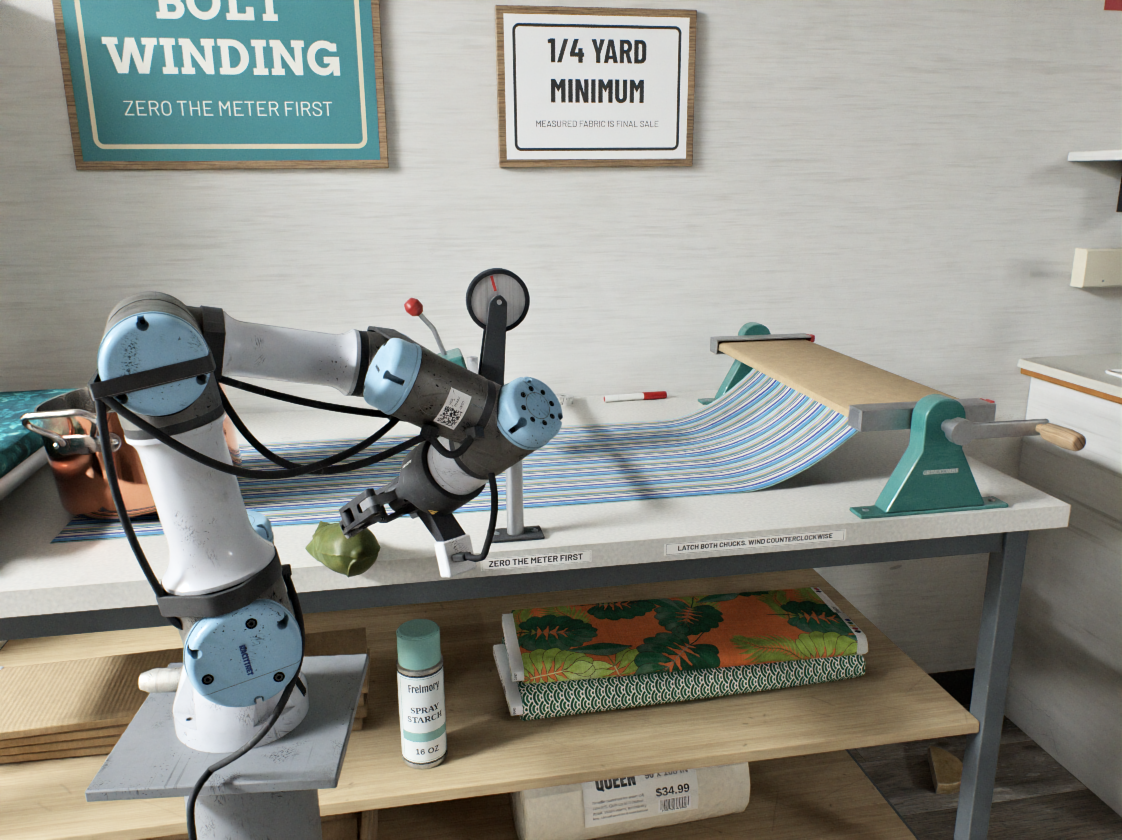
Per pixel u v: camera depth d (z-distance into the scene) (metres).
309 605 1.124
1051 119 1.926
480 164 1.737
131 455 1.168
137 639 1.633
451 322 1.804
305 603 1.123
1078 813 1.893
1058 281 2.029
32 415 1.105
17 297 1.649
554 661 1.374
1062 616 2.019
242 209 1.680
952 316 2.003
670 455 1.478
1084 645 1.957
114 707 1.288
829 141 1.850
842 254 1.919
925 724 1.359
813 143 1.845
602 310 1.855
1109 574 1.876
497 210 1.765
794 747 1.314
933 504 1.213
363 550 0.976
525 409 0.768
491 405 0.769
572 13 1.686
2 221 1.612
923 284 1.971
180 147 1.623
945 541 1.272
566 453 1.494
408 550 1.112
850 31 1.801
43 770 1.271
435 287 1.781
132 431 0.672
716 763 1.296
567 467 1.421
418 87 1.681
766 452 1.420
